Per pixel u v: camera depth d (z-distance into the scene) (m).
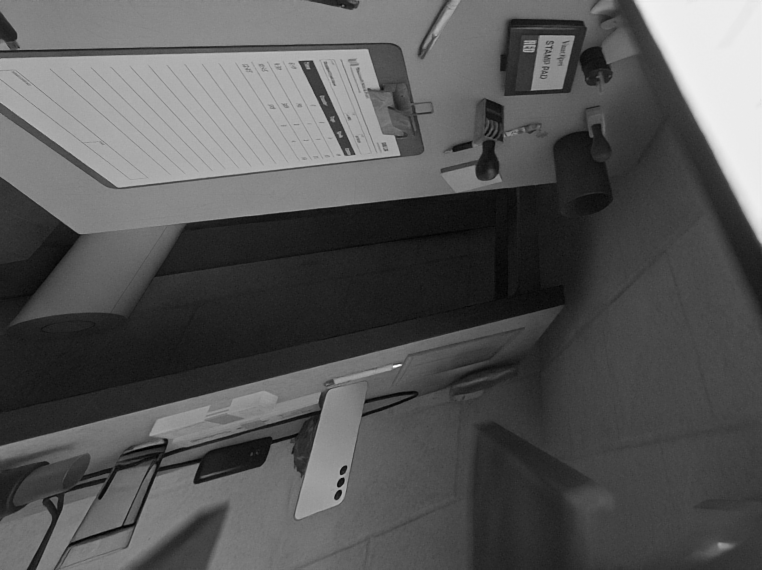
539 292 0.819
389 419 1.075
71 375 0.964
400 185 0.545
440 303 1.310
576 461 0.871
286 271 1.247
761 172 0.072
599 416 0.777
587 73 0.430
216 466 0.835
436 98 0.442
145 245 0.955
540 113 0.518
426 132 0.479
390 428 1.063
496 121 0.453
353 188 0.519
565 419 0.972
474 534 0.071
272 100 0.375
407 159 0.507
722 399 0.451
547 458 0.056
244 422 0.697
